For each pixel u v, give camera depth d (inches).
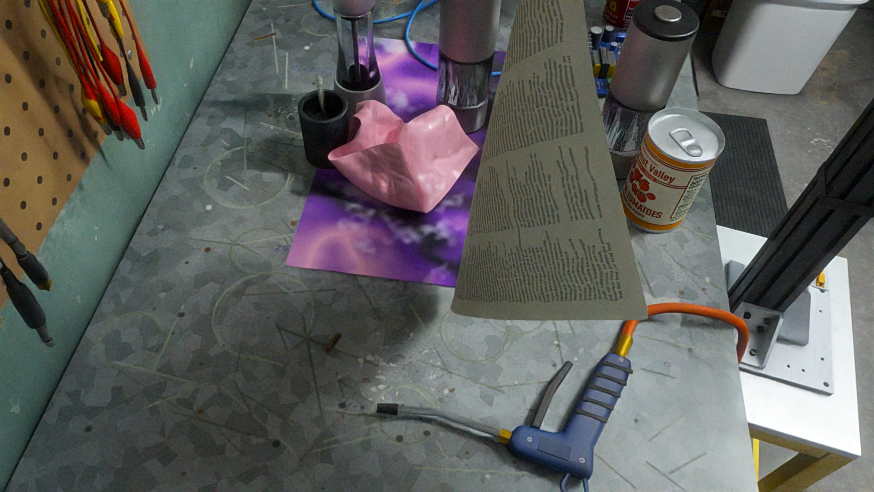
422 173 26.97
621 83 25.15
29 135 18.54
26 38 17.93
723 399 23.02
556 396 22.81
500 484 20.96
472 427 21.54
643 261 26.39
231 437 21.48
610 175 13.44
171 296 24.50
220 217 26.77
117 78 20.61
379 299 24.81
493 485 20.94
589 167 13.77
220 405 22.10
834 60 88.36
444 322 24.35
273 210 27.11
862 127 29.40
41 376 21.49
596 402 21.81
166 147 28.12
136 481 20.54
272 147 29.19
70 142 20.45
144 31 25.15
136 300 24.34
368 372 23.04
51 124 19.43
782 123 80.53
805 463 40.07
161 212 26.80
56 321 21.92
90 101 19.13
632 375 23.41
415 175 26.86
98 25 21.13
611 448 21.81
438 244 26.35
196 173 28.11
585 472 20.52
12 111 17.75
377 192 26.63
